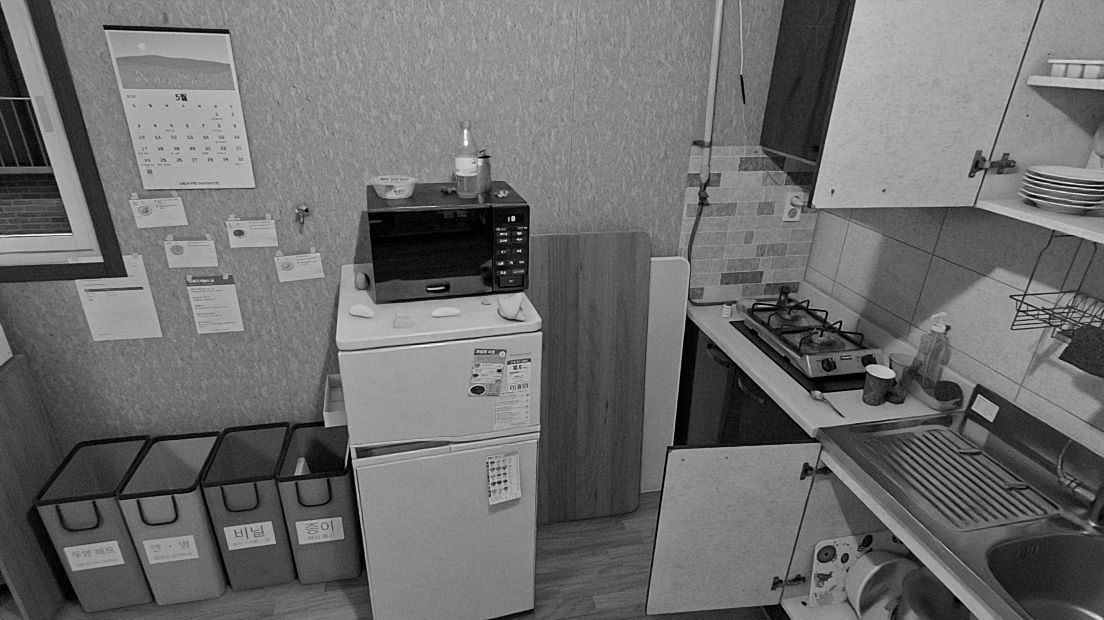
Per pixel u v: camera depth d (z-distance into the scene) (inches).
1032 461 61.57
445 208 62.53
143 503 73.62
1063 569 53.61
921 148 51.51
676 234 90.72
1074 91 52.23
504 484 69.34
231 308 80.44
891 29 46.78
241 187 74.20
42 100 67.03
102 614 79.45
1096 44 50.76
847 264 89.05
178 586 80.01
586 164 83.11
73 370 79.29
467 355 61.45
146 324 78.79
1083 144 54.83
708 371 90.74
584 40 76.33
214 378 84.03
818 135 74.49
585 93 79.09
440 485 67.26
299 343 84.66
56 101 66.53
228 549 79.91
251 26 67.84
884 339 81.76
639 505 101.59
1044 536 52.10
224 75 68.98
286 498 77.87
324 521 80.34
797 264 97.85
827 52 71.97
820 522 71.79
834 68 70.96
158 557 77.13
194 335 80.91
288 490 77.33
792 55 78.54
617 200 86.34
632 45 77.89
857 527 73.76
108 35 65.08
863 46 46.97
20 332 75.88
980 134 51.90
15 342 76.24
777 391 72.77
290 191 76.03
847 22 46.42
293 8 68.01
